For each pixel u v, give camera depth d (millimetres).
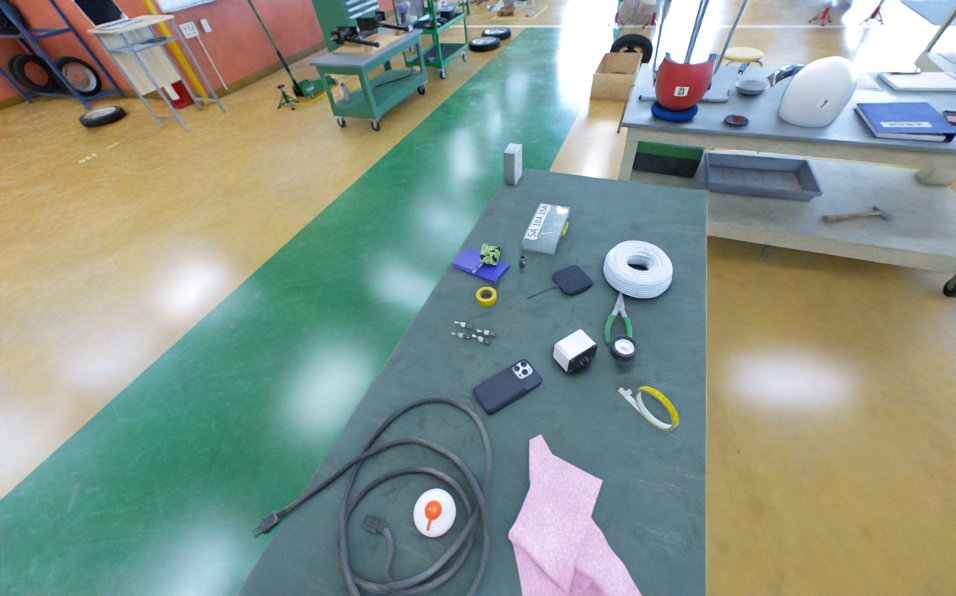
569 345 793
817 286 1923
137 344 2036
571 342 797
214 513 1418
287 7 5349
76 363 1980
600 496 645
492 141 3337
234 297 2226
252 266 2413
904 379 1553
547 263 1053
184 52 4318
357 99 3684
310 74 5183
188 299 2249
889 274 1938
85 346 2057
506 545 608
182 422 1691
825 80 1484
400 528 637
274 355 1906
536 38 5475
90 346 2054
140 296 2303
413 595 574
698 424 715
